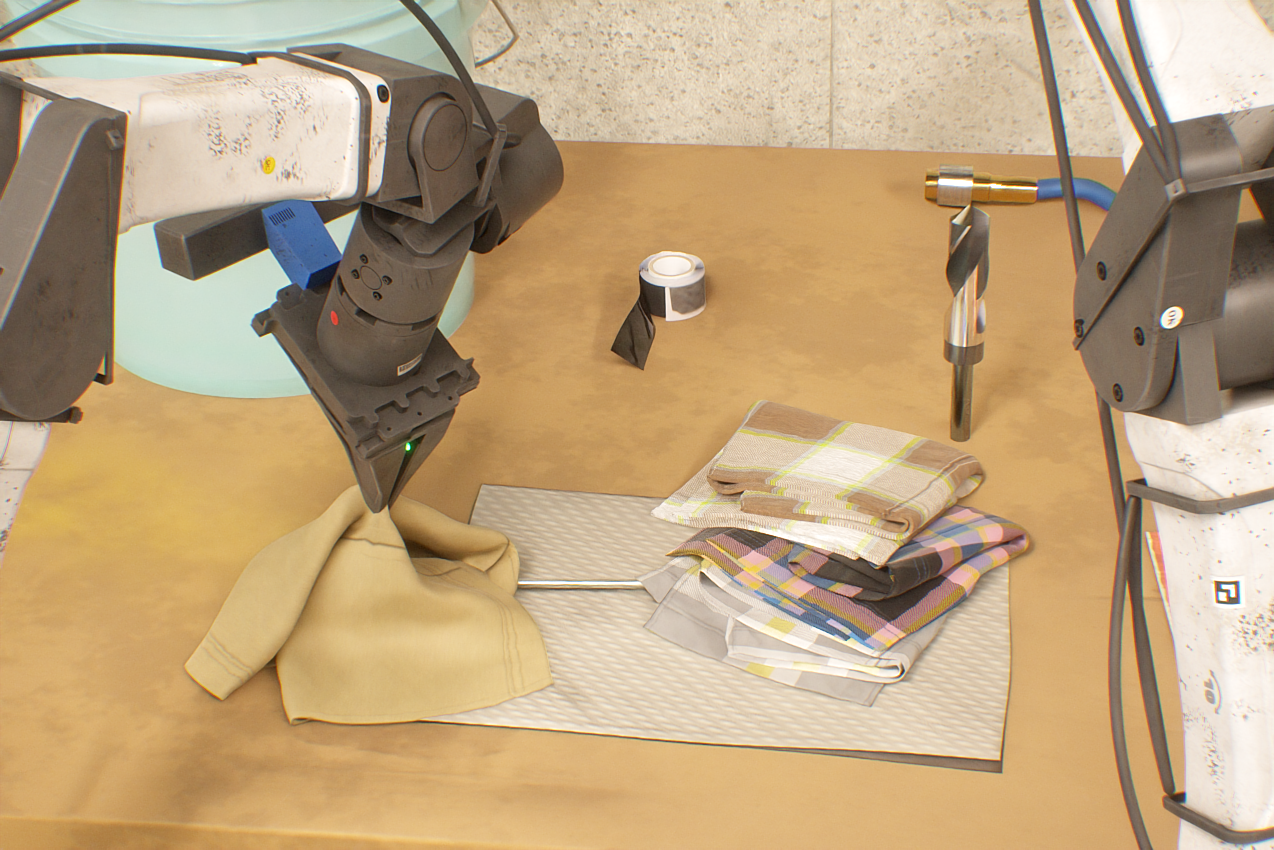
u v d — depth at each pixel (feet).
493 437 5.427
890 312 5.823
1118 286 3.293
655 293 5.797
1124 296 3.296
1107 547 5.041
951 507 5.107
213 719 4.661
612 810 4.427
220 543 5.125
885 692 4.664
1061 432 5.390
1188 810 3.512
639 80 6.543
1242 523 3.346
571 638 4.821
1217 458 3.318
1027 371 5.597
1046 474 5.260
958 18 6.364
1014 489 5.217
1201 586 3.405
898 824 4.379
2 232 3.413
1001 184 6.179
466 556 4.963
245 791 4.492
